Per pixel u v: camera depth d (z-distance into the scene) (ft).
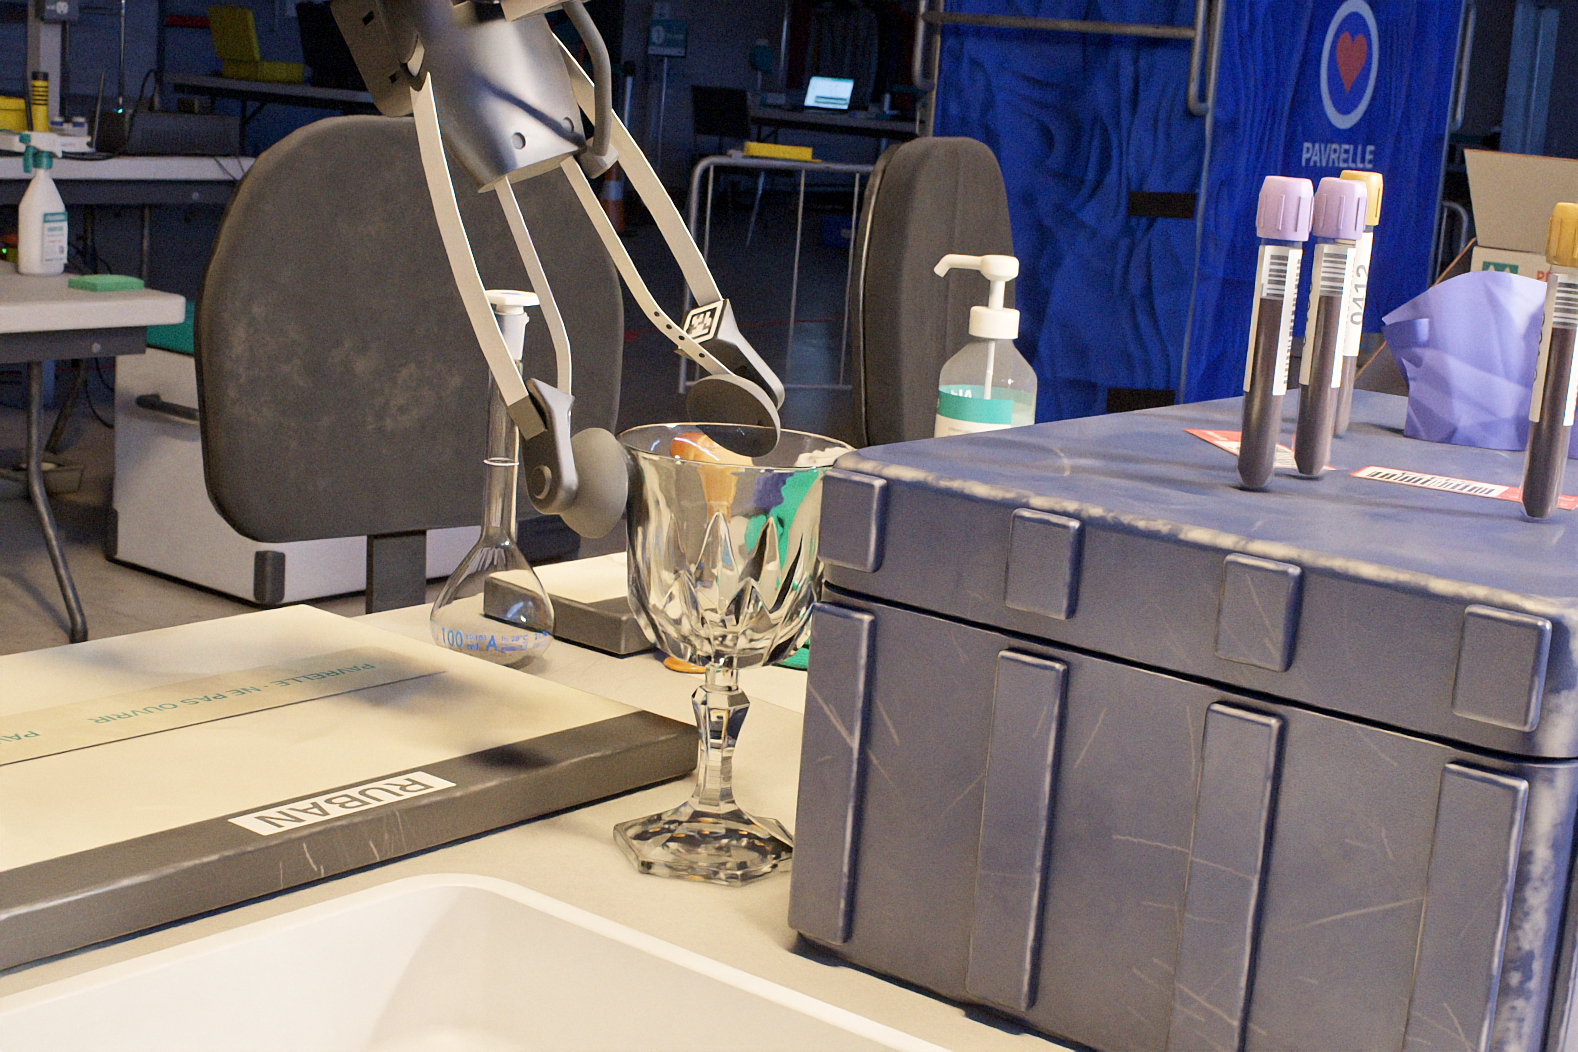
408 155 6.485
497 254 6.723
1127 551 2.261
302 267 6.304
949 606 2.400
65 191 15.223
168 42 41.522
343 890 2.649
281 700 3.101
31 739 2.851
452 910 2.244
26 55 38.415
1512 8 47.164
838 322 31.045
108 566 14.380
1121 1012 2.325
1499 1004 2.085
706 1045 2.071
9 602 13.331
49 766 2.767
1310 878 2.177
